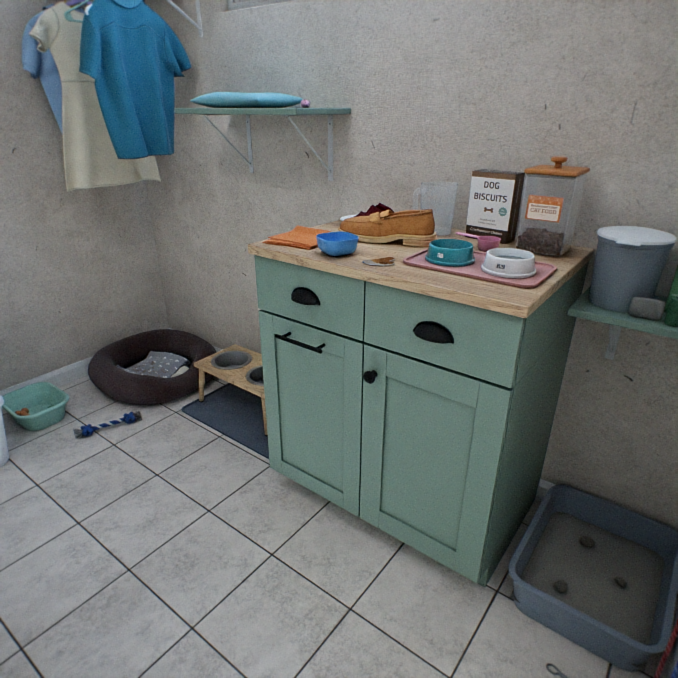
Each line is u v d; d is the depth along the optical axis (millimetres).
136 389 2202
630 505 1546
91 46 1683
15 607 1361
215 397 2345
